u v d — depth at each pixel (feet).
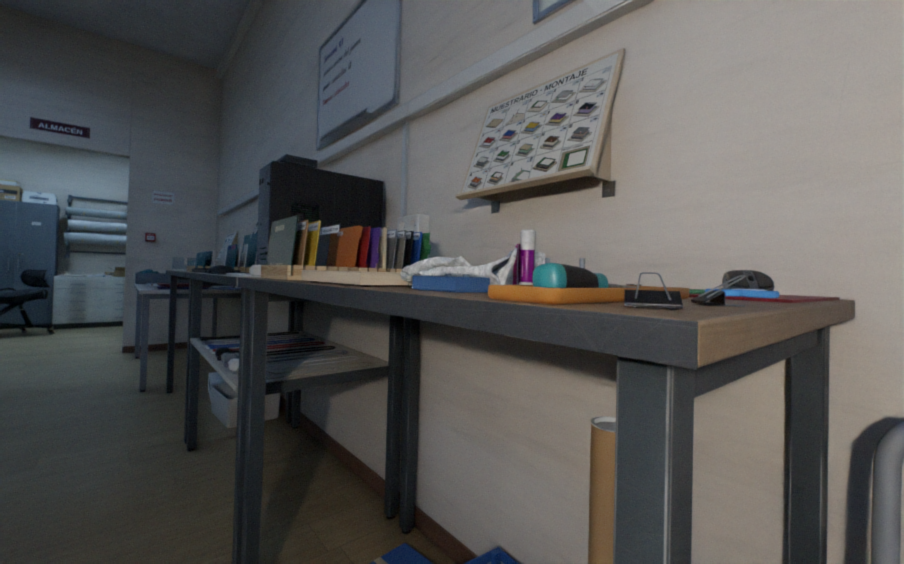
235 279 3.842
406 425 4.734
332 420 6.893
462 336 4.352
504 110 3.838
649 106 2.867
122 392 9.756
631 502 0.938
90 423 7.795
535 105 3.509
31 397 9.221
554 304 1.110
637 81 2.940
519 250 2.170
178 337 15.206
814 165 2.171
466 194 3.688
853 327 2.037
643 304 1.044
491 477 3.956
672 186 2.731
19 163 19.729
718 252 2.508
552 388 3.433
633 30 2.975
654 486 0.899
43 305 19.351
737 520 2.391
